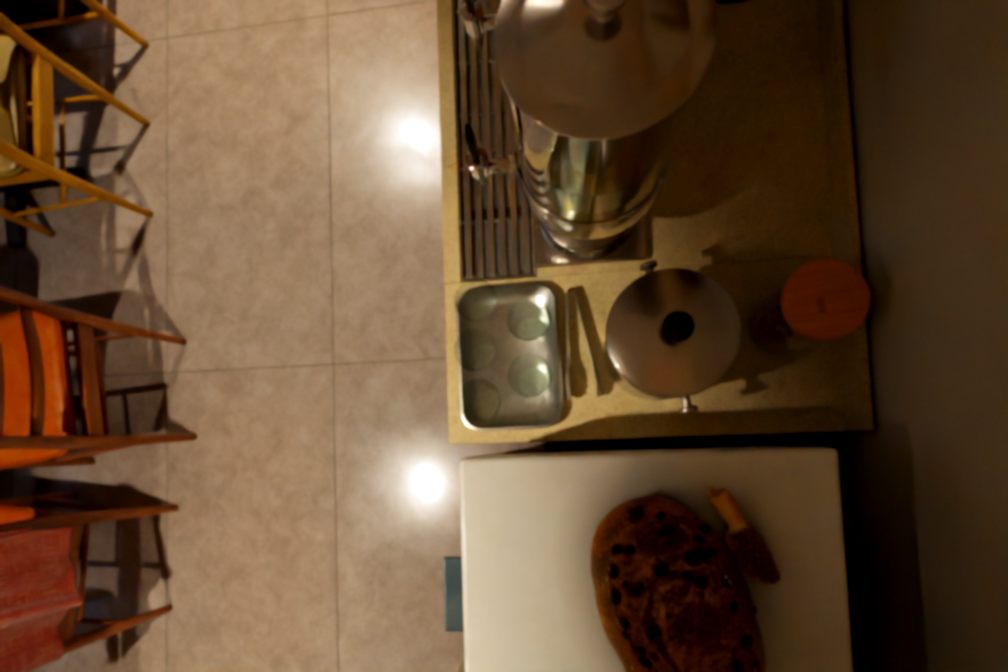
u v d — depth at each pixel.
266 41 2.080
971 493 0.642
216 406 2.024
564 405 0.958
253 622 1.958
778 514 0.672
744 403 0.917
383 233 1.973
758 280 0.925
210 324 2.046
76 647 1.653
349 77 2.026
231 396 2.018
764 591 0.669
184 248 2.079
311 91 2.043
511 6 0.552
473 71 1.016
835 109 0.885
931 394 0.706
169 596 2.007
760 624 0.668
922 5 0.694
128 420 2.070
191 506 2.015
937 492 0.702
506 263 0.987
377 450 1.931
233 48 2.098
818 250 0.915
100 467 2.075
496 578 0.714
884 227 0.794
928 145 0.693
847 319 0.744
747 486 0.679
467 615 0.717
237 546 1.982
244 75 2.085
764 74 0.943
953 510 0.674
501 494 0.720
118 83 2.159
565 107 0.537
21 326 1.630
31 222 2.060
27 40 1.690
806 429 0.902
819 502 0.666
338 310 1.980
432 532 1.887
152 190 2.111
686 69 0.524
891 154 0.770
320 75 2.042
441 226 1.945
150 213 2.092
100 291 2.118
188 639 1.988
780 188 0.929
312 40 2.054
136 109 2.141
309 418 1.972
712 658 0.591
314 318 1.991
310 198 2.020
